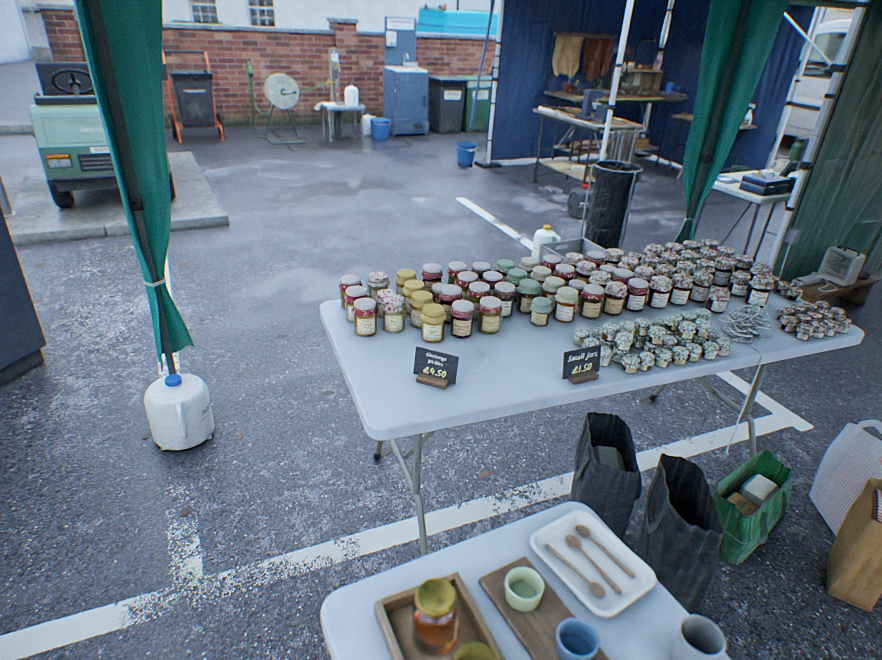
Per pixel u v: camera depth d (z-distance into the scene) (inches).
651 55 296.00
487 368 67.54
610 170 161.23
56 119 175.64
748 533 77.32
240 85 321.35
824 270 153.47
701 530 64.84
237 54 313.82
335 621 38.96
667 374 69.01
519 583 41.47
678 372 69.58
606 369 68.77
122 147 79.28
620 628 39.65
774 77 247.78
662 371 69.06
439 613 34.96
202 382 95.22
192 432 93.47
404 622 38.87
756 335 77.65
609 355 68.37
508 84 267.00
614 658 37.76
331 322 75.16
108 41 74.92
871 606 74.68
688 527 64.92
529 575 41.17
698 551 66.25
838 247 150.78
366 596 40.73
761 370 88.99
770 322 82.14
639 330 72.37
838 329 80.14
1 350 104.78
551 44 267.56
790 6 236.77
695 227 164.35
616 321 79.81
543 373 67.25
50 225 179.20
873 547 71.17
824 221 149.01
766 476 87.17
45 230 167.35
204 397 93.73
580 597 40.79
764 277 85.63
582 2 264.57
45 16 269.29
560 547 45.21
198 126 284.66
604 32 277.46
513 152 284.91
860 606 75.39
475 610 38.72
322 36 328.95
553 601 40.57
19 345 107.83
